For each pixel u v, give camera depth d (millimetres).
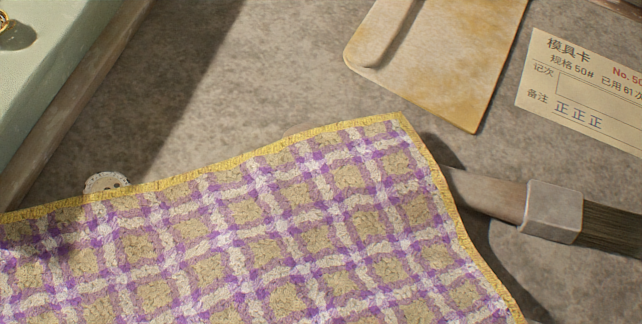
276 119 399
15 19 390
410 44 436
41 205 344
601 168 375
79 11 395
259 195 353
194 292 318
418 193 350
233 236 335
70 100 390
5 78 362
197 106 404
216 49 433
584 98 410
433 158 361
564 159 380
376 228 339
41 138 373
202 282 320
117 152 383
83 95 395
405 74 419
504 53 432
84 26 395
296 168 361
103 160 379
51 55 374
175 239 341
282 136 380
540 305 320
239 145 387
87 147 385
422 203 347
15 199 352
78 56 399
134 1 442
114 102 405
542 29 451
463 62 426
